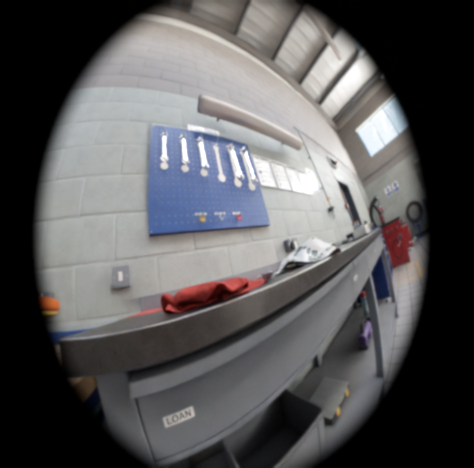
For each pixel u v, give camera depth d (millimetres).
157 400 140
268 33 2812
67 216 512
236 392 188
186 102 1164
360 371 629
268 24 2607
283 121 2106
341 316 376
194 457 450
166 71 1198
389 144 3543
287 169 1588
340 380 668
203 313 176
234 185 1061
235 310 197
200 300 200
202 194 905
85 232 549
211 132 1174
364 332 815
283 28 2658
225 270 857
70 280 459
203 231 862
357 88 3894
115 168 709
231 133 1306
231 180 1063
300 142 1633
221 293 216
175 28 1784
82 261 511
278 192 1358
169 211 770
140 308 593
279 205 1300
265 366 222
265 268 981
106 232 605
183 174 883
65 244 480
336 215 1978
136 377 131
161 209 751
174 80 1200
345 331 1152
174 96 1120
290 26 2544
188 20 2128
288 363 243
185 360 169
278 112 2152
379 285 1278
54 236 453
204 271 795
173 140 927
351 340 975
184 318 164
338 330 1220
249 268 940
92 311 481
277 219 1224
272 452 429
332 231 1730
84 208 570
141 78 1010
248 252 975
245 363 209
